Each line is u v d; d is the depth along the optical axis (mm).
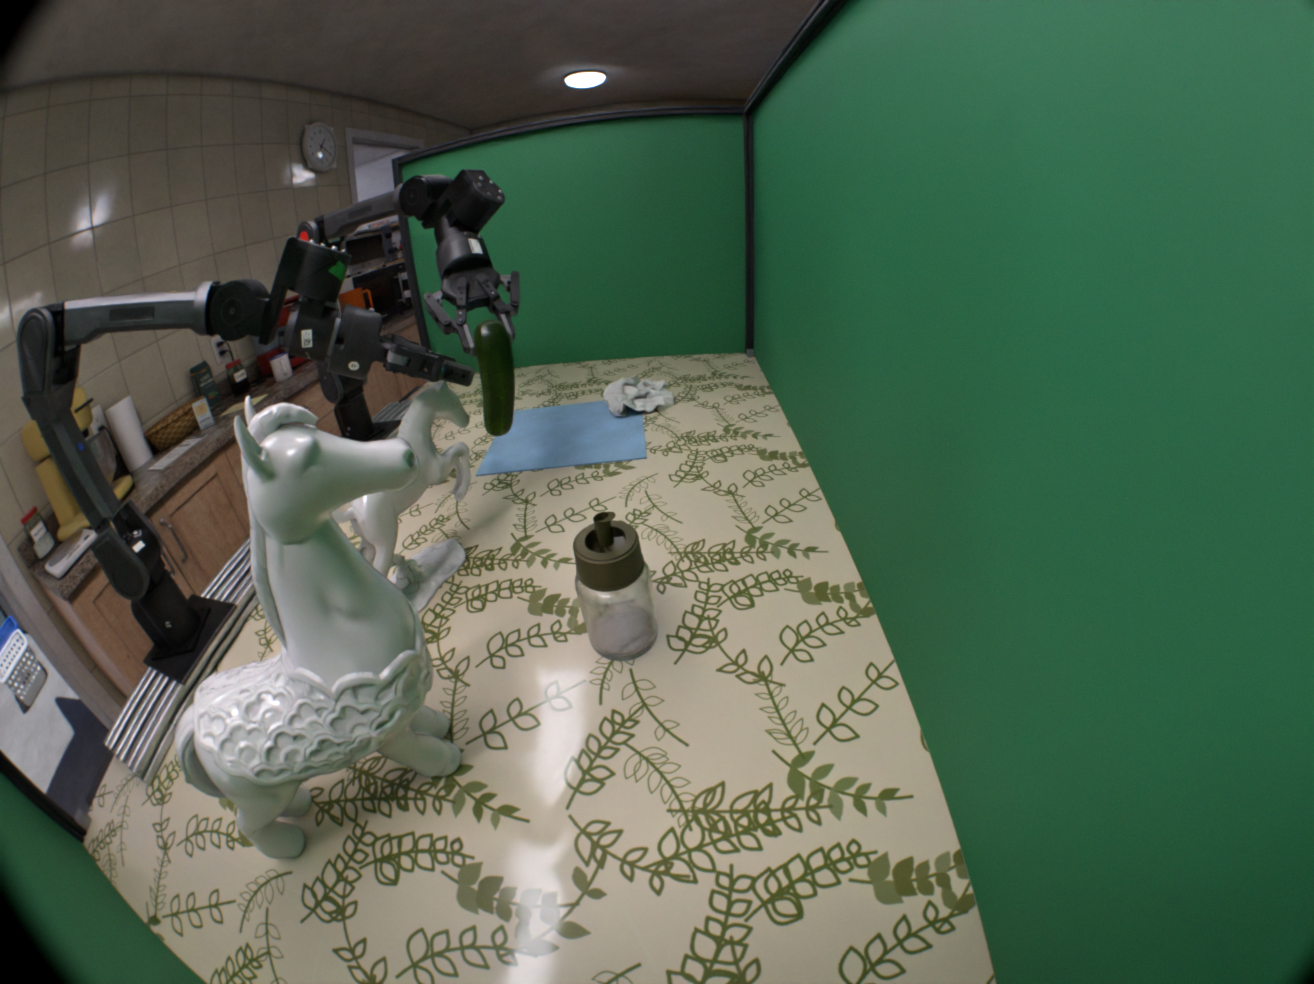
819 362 605
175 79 502
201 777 145
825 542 539
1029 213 175
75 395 408
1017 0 113
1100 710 138
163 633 285
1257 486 69
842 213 450
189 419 925
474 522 598
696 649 417
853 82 343
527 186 946
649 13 1542
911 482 359
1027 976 106
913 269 318
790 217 673
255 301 286
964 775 244
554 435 811
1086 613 159
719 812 281
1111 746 125
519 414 904
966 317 257
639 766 316
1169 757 89
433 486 683
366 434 768
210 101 739
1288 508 55
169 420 836
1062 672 170
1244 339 69
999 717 219
